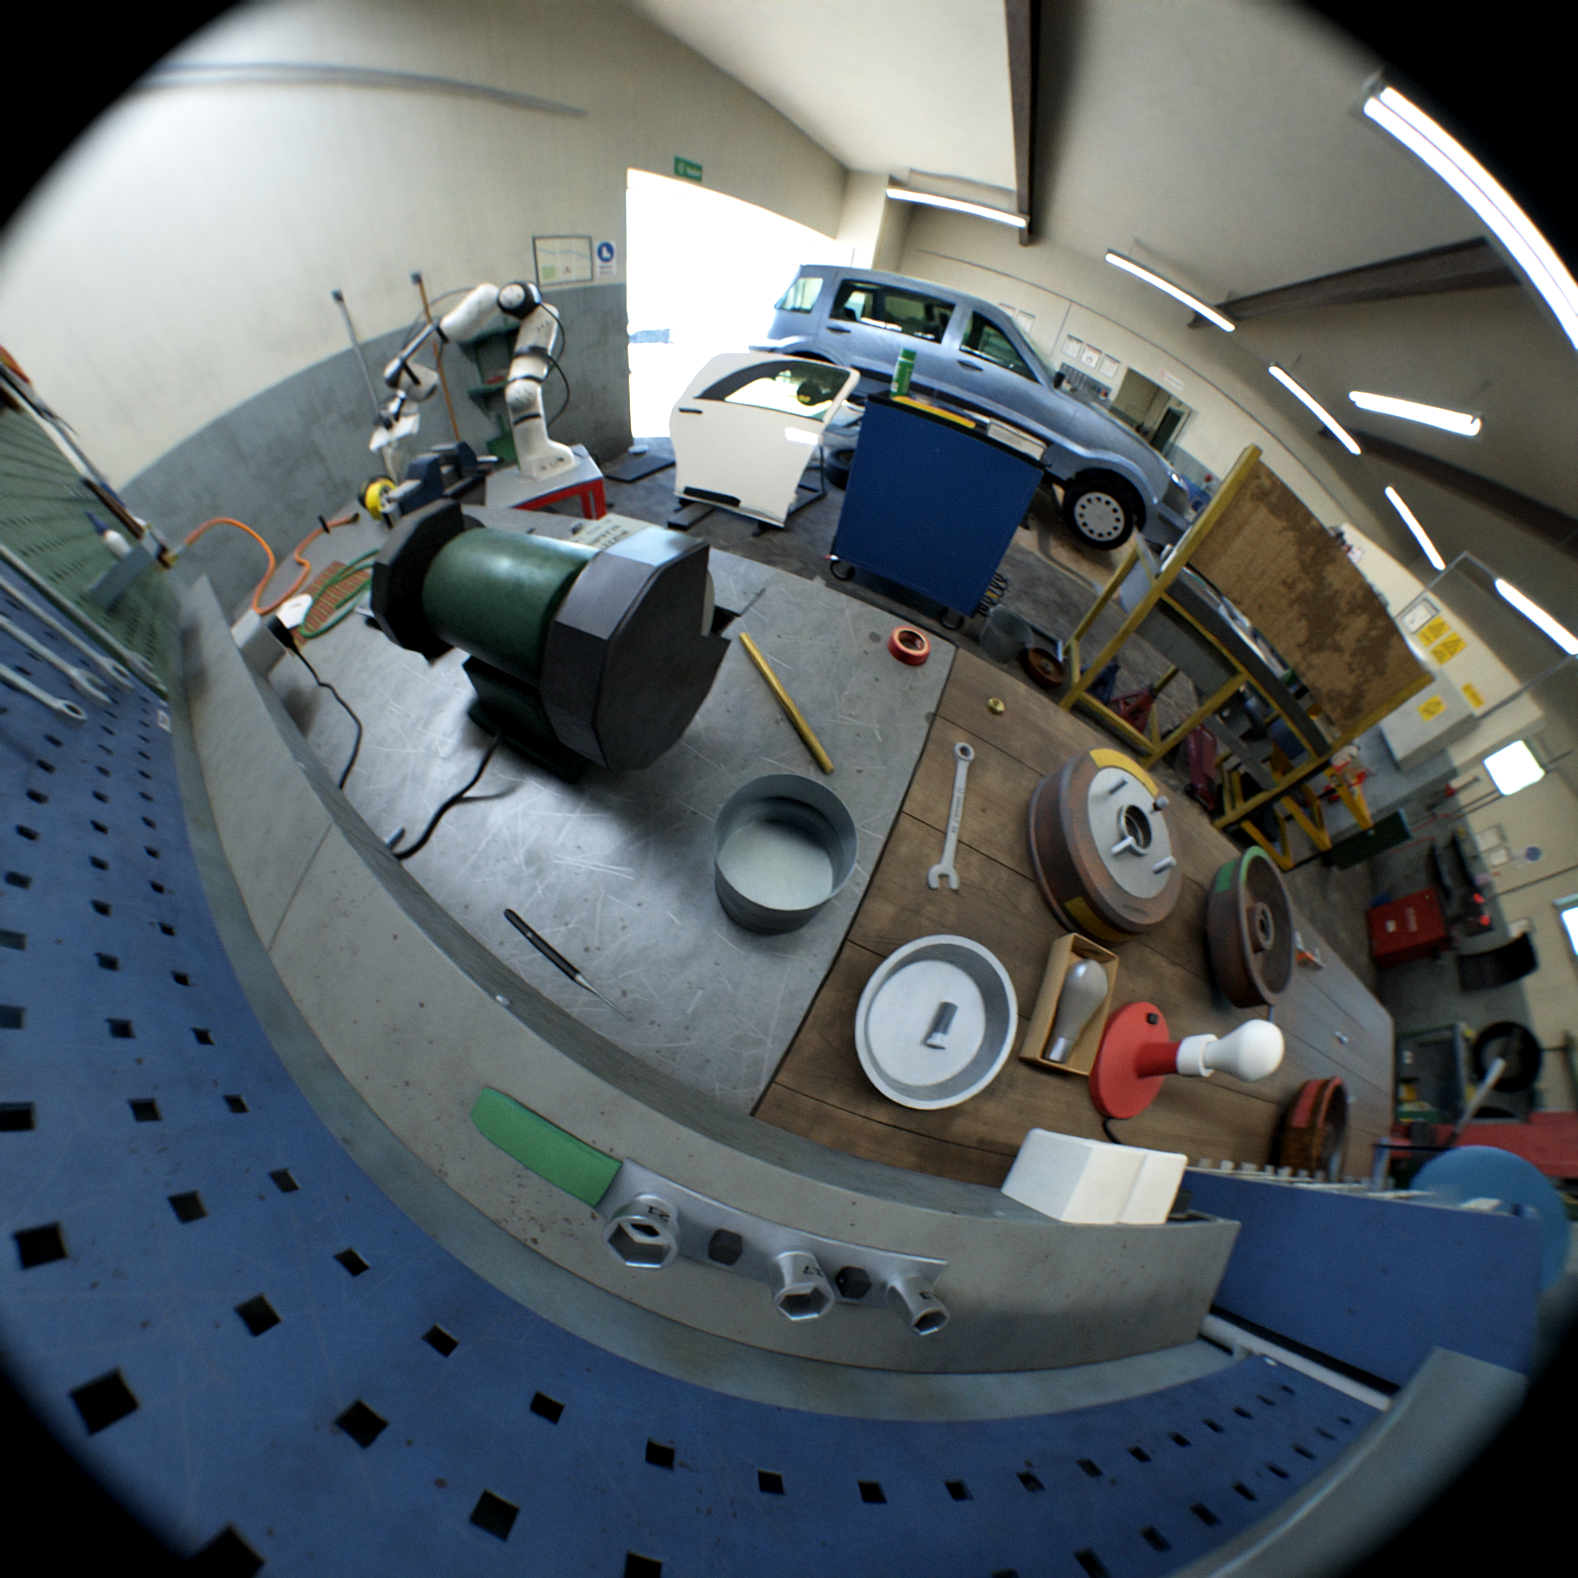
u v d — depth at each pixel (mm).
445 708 447
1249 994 296
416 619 324
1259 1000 285
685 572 249
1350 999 354
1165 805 374
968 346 2282
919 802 451
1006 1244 132
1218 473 2705
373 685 454
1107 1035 335
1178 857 379
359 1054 141
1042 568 2413
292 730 281
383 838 368
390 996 161
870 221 1744
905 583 1764
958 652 559
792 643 528
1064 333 2529
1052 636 1982
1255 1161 238
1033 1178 191
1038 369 1545
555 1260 115
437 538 293
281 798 193
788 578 587
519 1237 117
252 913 153
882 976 335
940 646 559
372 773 398
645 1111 163
